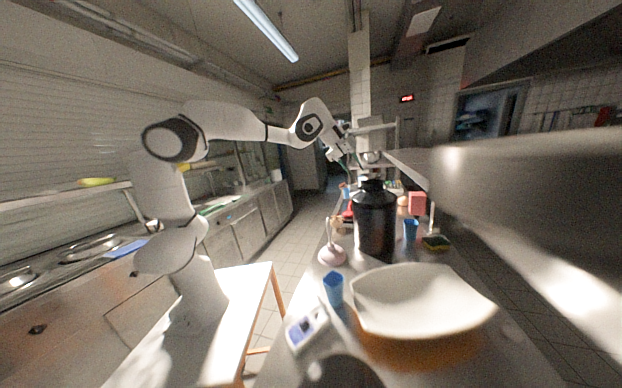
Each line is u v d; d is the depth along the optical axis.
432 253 0.677
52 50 1.029
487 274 1.509
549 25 1.167
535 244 0.173
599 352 0.934
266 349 1.041
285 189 2.922
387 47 2.979
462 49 2.917
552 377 0.316
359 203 0.656
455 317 0.411
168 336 0.544
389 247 0.691
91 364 0.865
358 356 0.382
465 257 1.739
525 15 1.337
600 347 0.953
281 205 2.772
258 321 1.346
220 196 2.168
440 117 3.341
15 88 1.068
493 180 0.186
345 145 0.599
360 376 0.340
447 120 3.325
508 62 1.506
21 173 1.080
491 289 1.367
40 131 1.148
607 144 0.203
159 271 0.423
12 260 1.045
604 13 0.912
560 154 0.143
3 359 0.650
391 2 1.994
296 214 3.446
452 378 0.330
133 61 1.390
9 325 0.662
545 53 1.962
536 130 2.949
